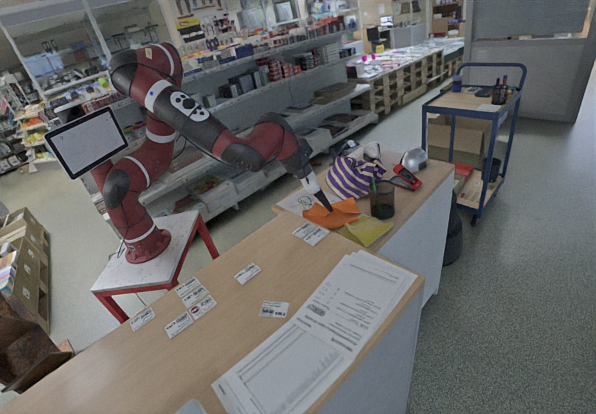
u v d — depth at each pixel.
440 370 1.175
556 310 1.249
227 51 2.296
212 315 0.597
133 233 1.027
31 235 2.614
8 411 0.482
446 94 1.788
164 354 0.536
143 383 0.490
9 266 1.907
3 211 3.145
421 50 4.535
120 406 0.460
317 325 0.526
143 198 2.087
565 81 2.606
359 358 0.459
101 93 2.007
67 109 0.792
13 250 2.272
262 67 2.577
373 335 0.486
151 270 1.013
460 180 1.866
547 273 1.422
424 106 1.638
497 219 1.845
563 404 0.952
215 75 2.524
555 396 0.980
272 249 0.737
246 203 2.730
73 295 2.121
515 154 2.455
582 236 1.555
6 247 2.189
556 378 1.027
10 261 1.964
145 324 0.608
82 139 0.848
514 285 1.418
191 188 2.624
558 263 1.452
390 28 8.458
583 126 2.619
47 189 4.715
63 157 0.798
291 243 0.741
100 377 0.514
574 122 2.714
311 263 0.667
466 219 1.917
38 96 6.996
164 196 2.563
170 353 0.535
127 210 0.962
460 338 1.269
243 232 2.358
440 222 1.147
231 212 2.654
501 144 2.655
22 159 7.092
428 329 1.347
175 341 0.557
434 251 1.214
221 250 2.223
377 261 0.627
